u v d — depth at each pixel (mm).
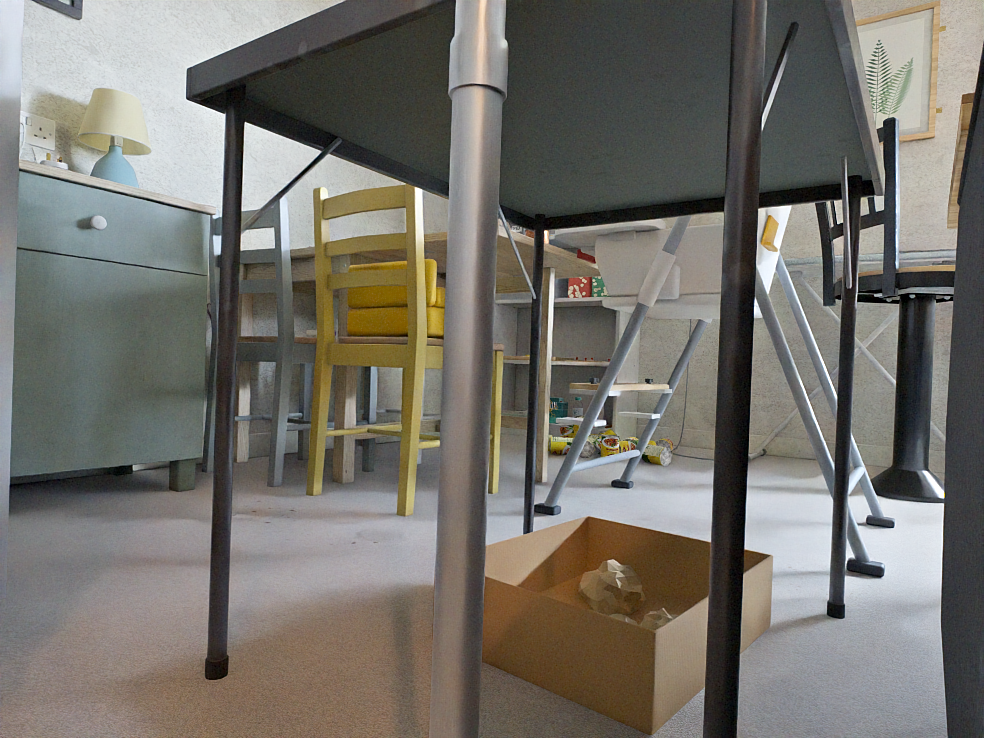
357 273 1684
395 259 2060
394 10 553
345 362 1747
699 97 744
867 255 2507
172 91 2118
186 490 1773
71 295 1496
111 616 915
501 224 1744
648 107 777
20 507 1522
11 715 659
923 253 2403
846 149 895
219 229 2034
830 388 1729
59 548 1219
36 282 1436
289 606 976
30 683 724
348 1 586
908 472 2080
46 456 1465
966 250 506
